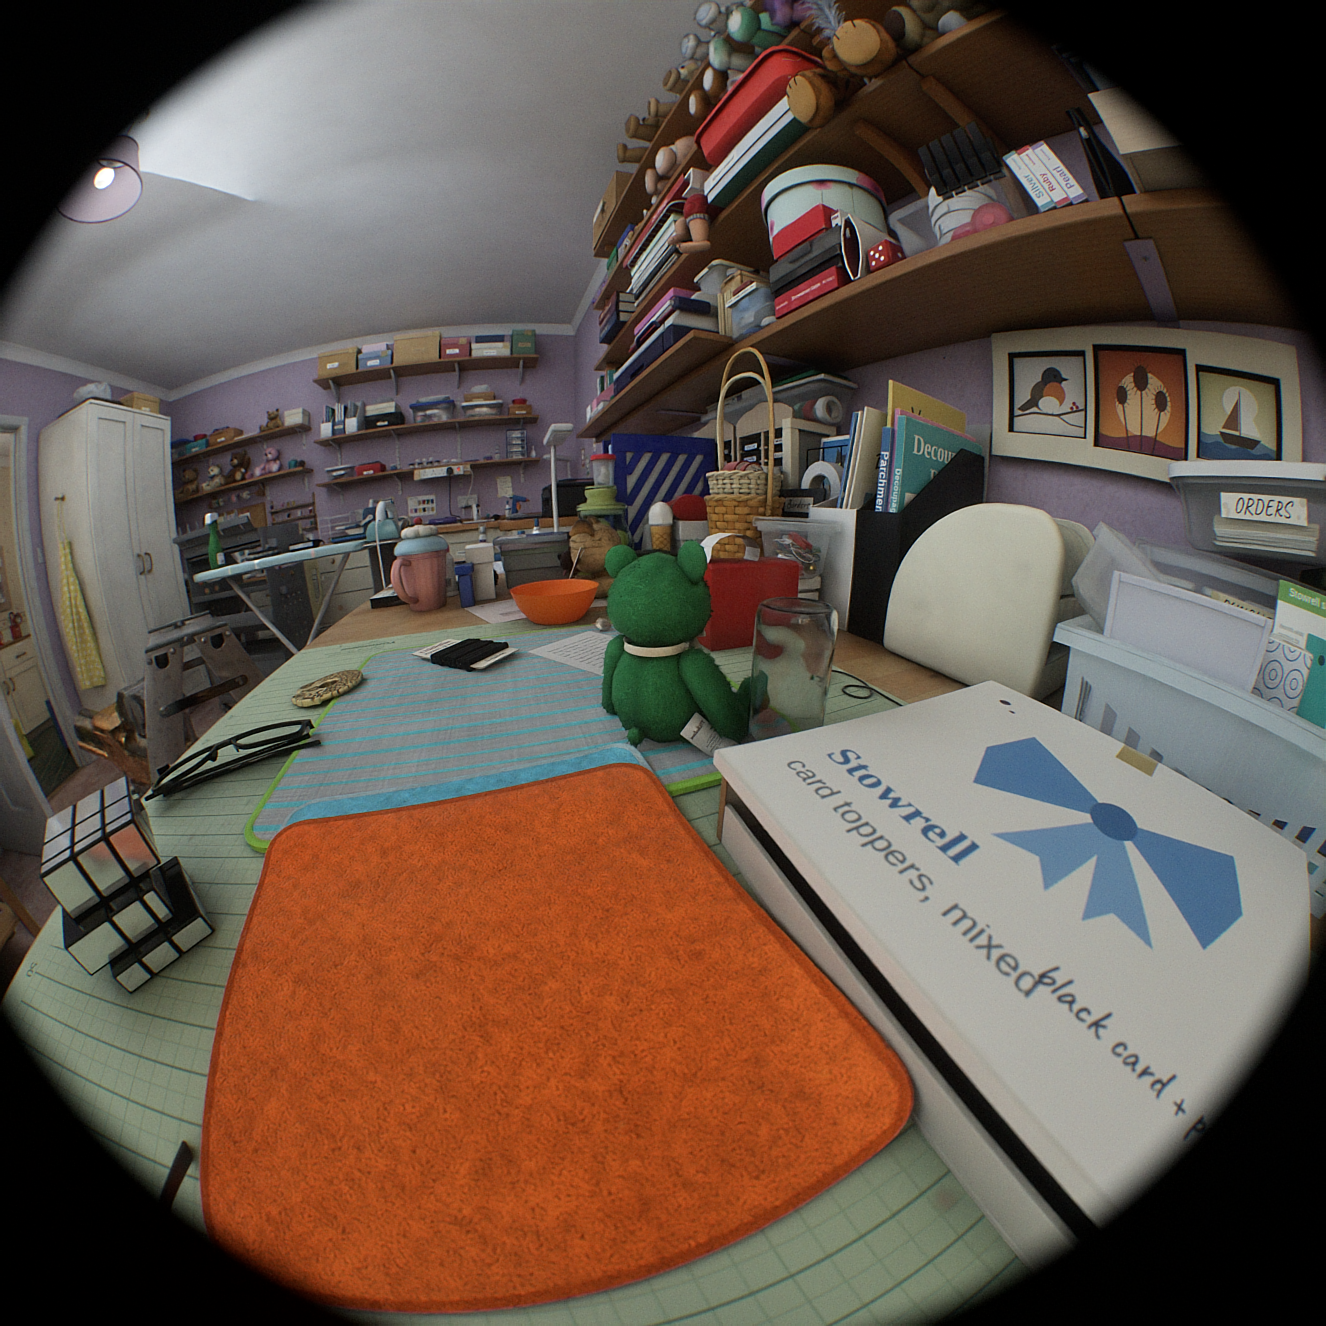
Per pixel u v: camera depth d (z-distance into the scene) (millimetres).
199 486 1951
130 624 1188
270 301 1245
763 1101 68
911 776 140
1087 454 281
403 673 373
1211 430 129
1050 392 304
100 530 907
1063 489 337
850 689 329
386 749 243
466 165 822
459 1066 76
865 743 166
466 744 254
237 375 1797
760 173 387
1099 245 106
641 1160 54
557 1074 78
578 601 523
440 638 496
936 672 362
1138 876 64
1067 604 249
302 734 228
